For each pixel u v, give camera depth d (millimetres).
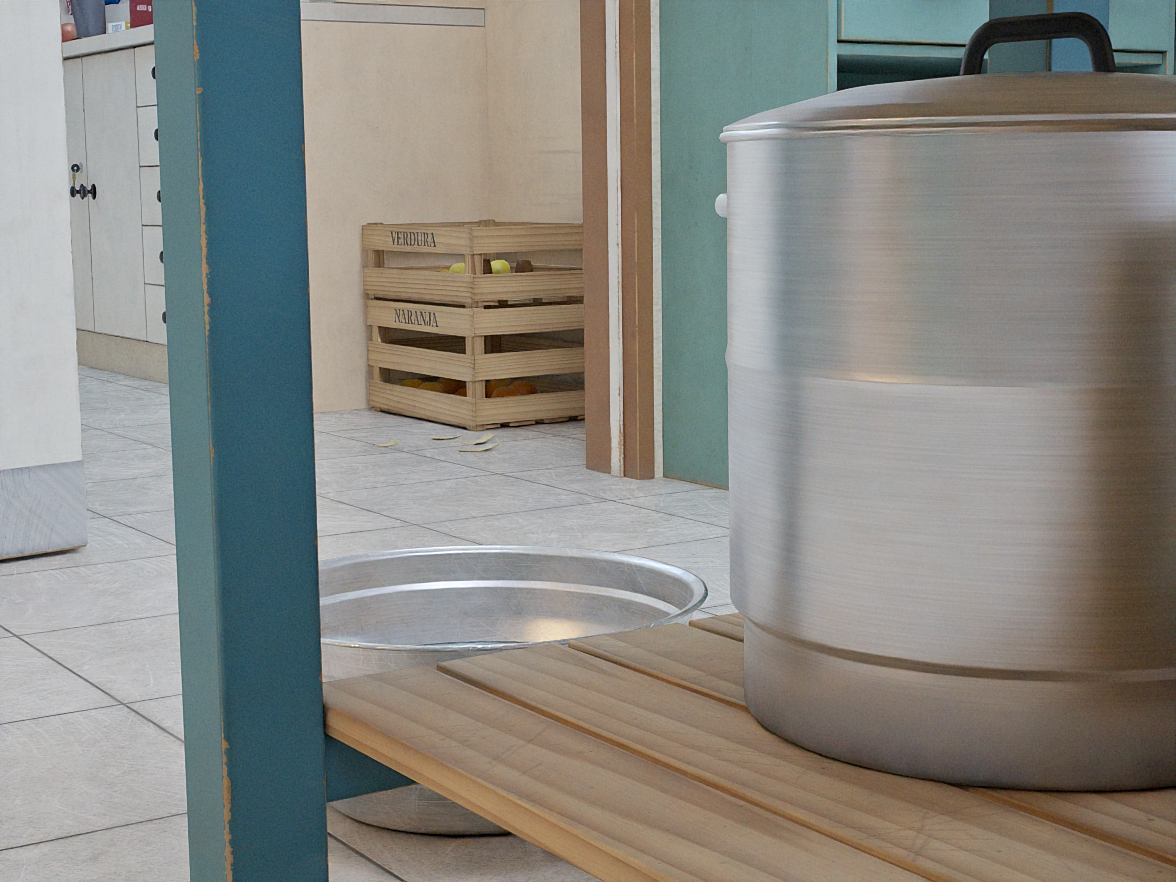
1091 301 911
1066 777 952
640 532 2764
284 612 1116
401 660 1415
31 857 1463
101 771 1675
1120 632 933
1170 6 3199
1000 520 933
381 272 4147
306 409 1110
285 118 1083
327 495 3127
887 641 967
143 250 4891
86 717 1845
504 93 4338
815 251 972
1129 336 913
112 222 5065
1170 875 844
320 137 4186
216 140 1062
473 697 1149
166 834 1510
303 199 1095
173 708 1872
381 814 1494
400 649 1401
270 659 1114
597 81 3239
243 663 1105
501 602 1769
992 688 954
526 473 3331
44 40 2558
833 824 916
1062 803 942
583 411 4023
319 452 3623
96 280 5210
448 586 1768
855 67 3203
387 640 1742
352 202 4244
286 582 1114
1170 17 3213
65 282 2611
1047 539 929
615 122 3188
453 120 4360
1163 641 936
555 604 1756
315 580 1124
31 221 2570
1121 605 931
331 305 4243
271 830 1126
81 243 5287
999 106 915
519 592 1767
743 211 1032
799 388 991
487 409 3895
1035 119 901
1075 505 925
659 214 3211
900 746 979
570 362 3993
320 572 1707
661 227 3211
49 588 2436
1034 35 1058
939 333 932
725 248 3069
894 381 946
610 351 3259
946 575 946
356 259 4264
